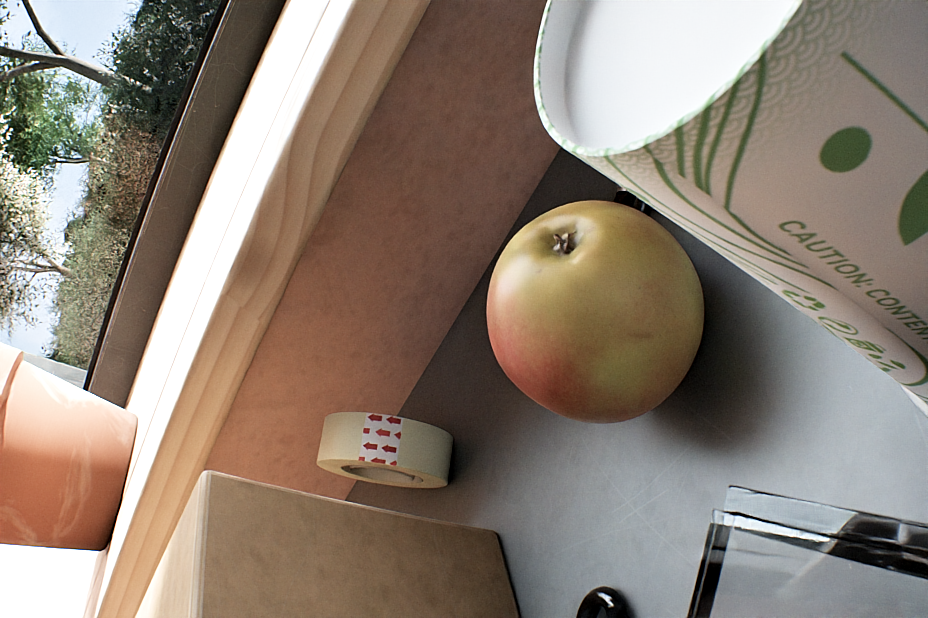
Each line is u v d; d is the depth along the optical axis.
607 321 0.176
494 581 0.241
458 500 0.295
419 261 0.336
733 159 0.070
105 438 0.379
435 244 0.333
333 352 0.352
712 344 0.203
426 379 0.357
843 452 0.155
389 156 0.305
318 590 0.203
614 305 0.176
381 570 0.220
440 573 0.232
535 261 0.186
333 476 0.396
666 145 0.070
